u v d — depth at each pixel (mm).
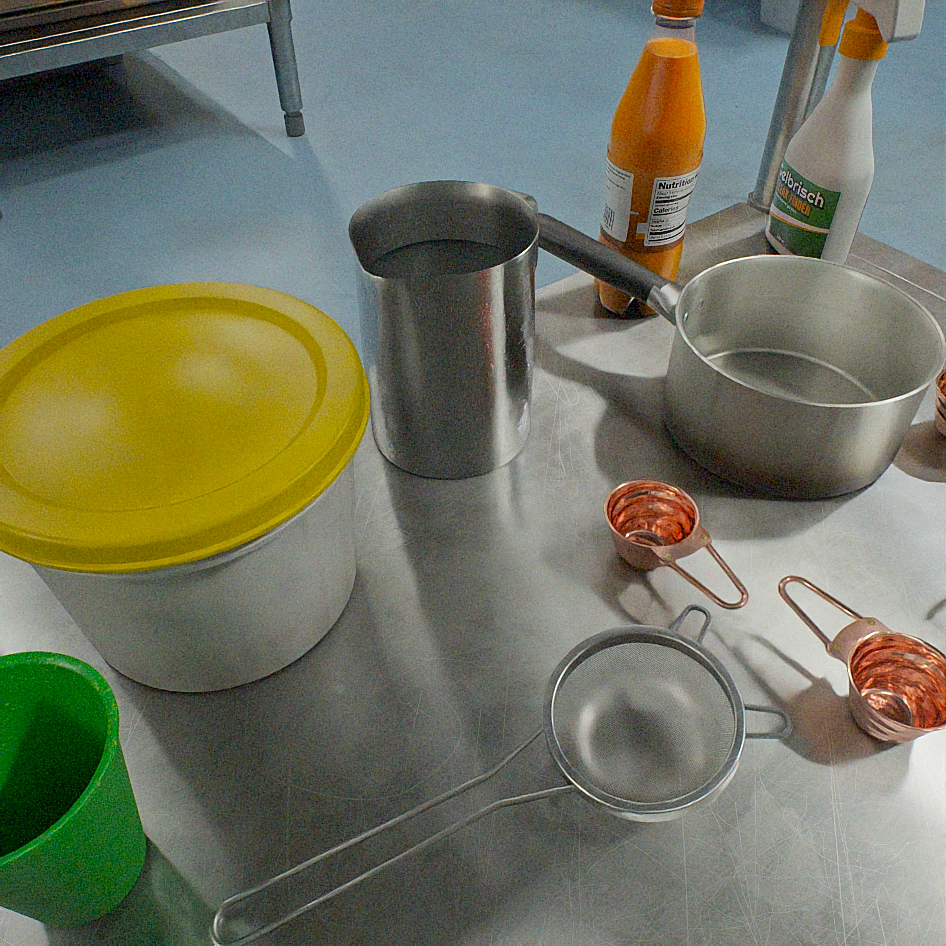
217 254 1200
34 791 362
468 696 430
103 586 357
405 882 366
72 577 345
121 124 1521
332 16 1945
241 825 384
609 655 420
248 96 1611
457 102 1585
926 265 720
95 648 452
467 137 1475
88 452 364
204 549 335
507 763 379
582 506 523
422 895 362
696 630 458
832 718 420
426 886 365
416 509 522
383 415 525
